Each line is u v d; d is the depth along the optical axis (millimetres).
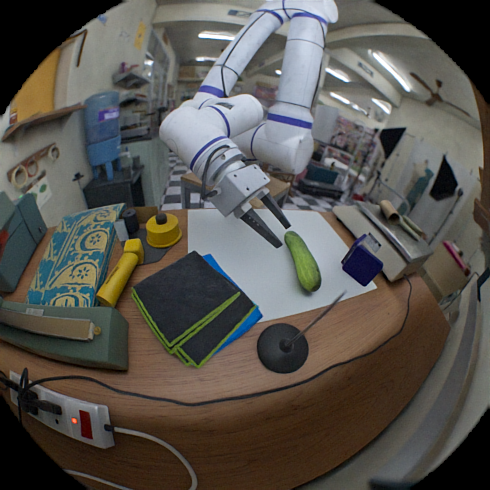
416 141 1722
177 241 357
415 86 936
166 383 176
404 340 264
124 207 389
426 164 1458
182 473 81
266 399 185
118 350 161
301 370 220
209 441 129
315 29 157
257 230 307
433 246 1903
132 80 891
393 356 237
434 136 1392
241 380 201
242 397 180
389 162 2698
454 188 1052
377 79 1429
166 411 148
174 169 2692
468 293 417
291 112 392
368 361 233
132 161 1098
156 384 171
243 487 76
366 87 2289
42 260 207
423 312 330
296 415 168
